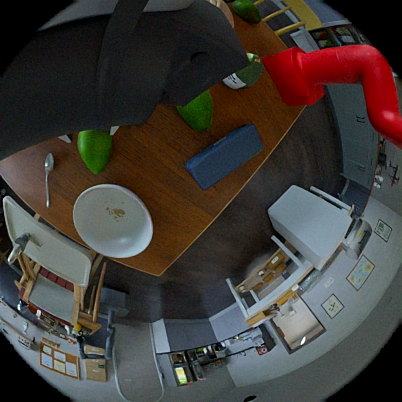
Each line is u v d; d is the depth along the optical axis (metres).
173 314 2.227
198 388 0.933
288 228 1.131
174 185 0.256
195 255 1.449
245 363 1.641
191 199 0.280
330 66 0.066
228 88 0.195
